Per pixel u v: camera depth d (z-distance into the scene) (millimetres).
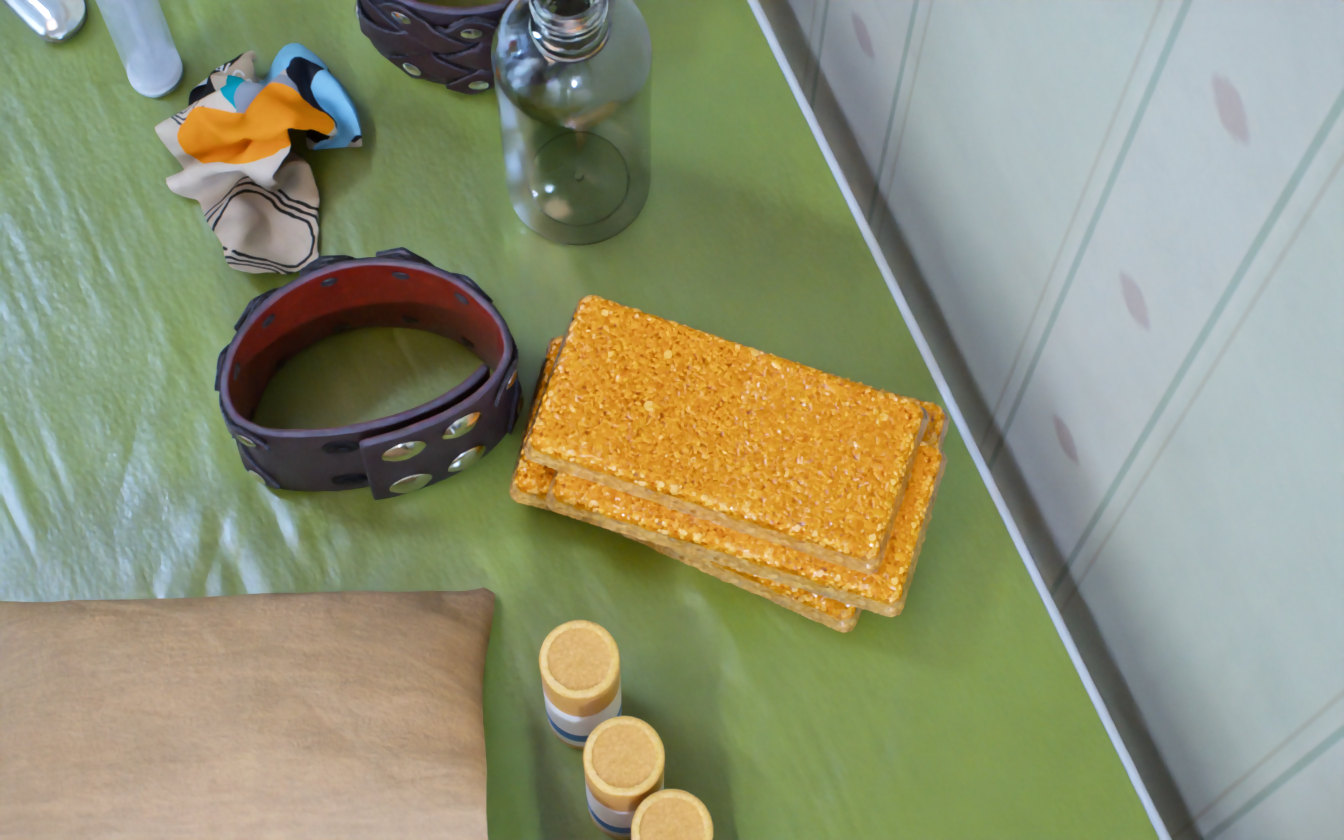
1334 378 546
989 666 759
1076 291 688
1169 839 747
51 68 809
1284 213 537
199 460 774
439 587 764
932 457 736
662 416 729
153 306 788
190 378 781
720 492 723
